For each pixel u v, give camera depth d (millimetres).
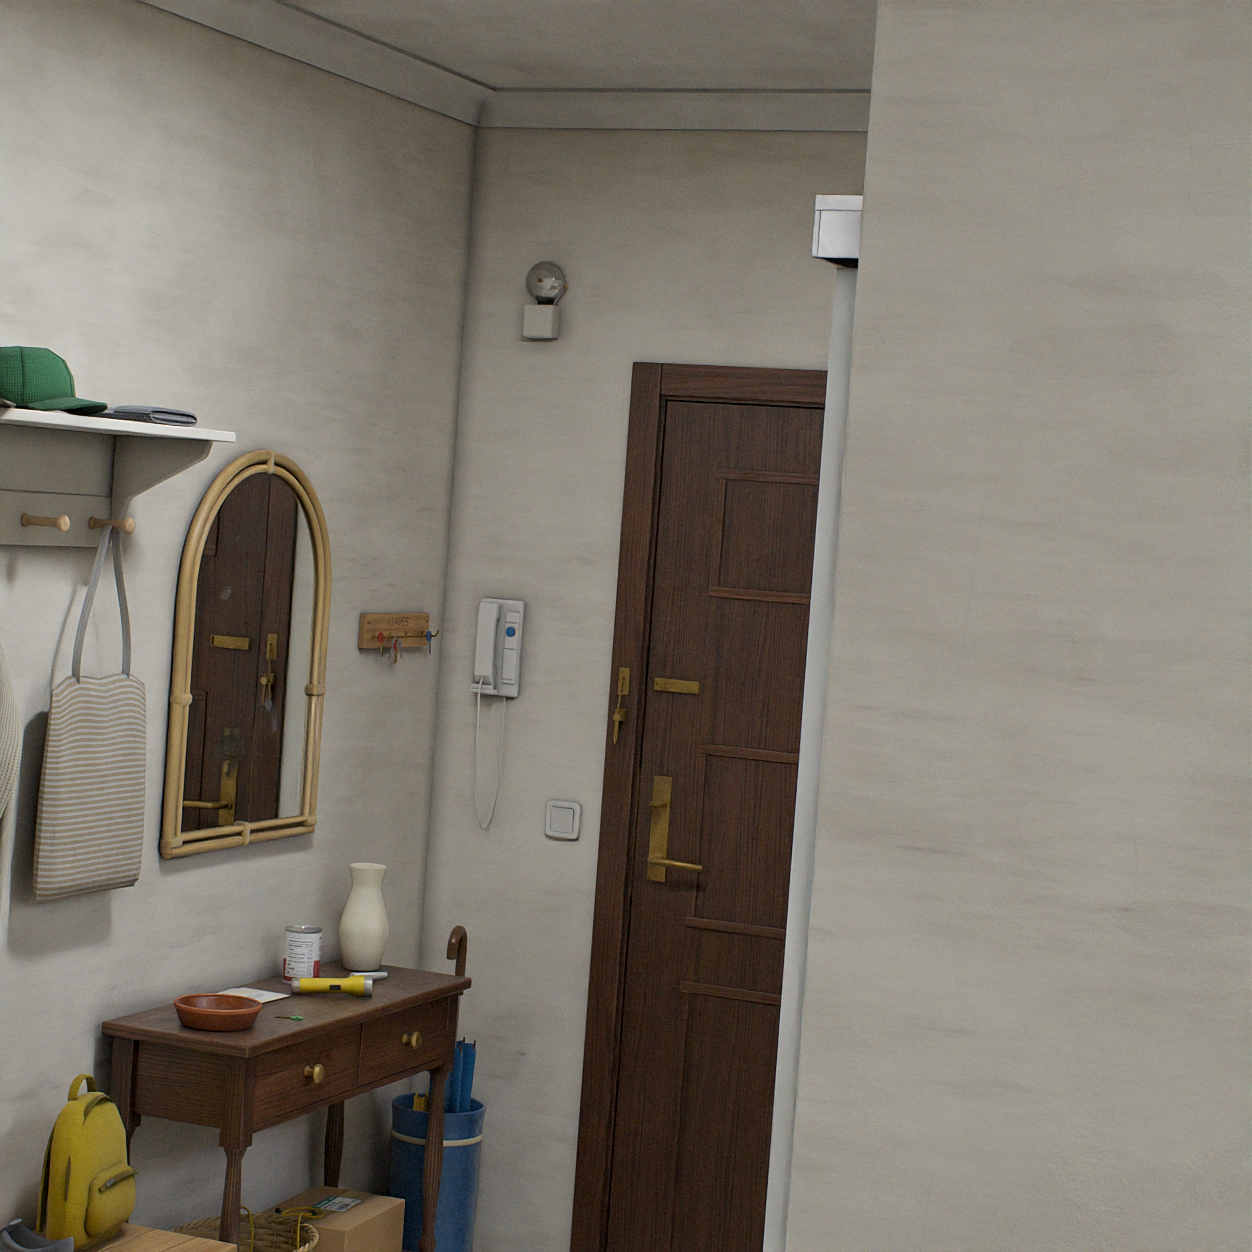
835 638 2461
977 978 2411
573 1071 5852
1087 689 2370
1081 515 2371
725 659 5710
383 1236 5345
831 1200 2467
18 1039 4584
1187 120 2332
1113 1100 2364
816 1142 2472
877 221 2443
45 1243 4289
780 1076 2581
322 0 4937
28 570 4500
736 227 5689
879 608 2445
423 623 5841
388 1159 5930
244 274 5065
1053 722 2382
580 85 5706
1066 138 2374
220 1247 4607
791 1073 2577
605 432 5811
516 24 5040
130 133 4676
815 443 5628
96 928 4778
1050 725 2384
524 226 5883
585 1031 5826
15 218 4389
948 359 2418
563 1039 5861
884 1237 2448
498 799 5918
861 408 2450
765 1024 5681
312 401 5343
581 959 5843
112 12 4597
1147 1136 2353
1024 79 2388
